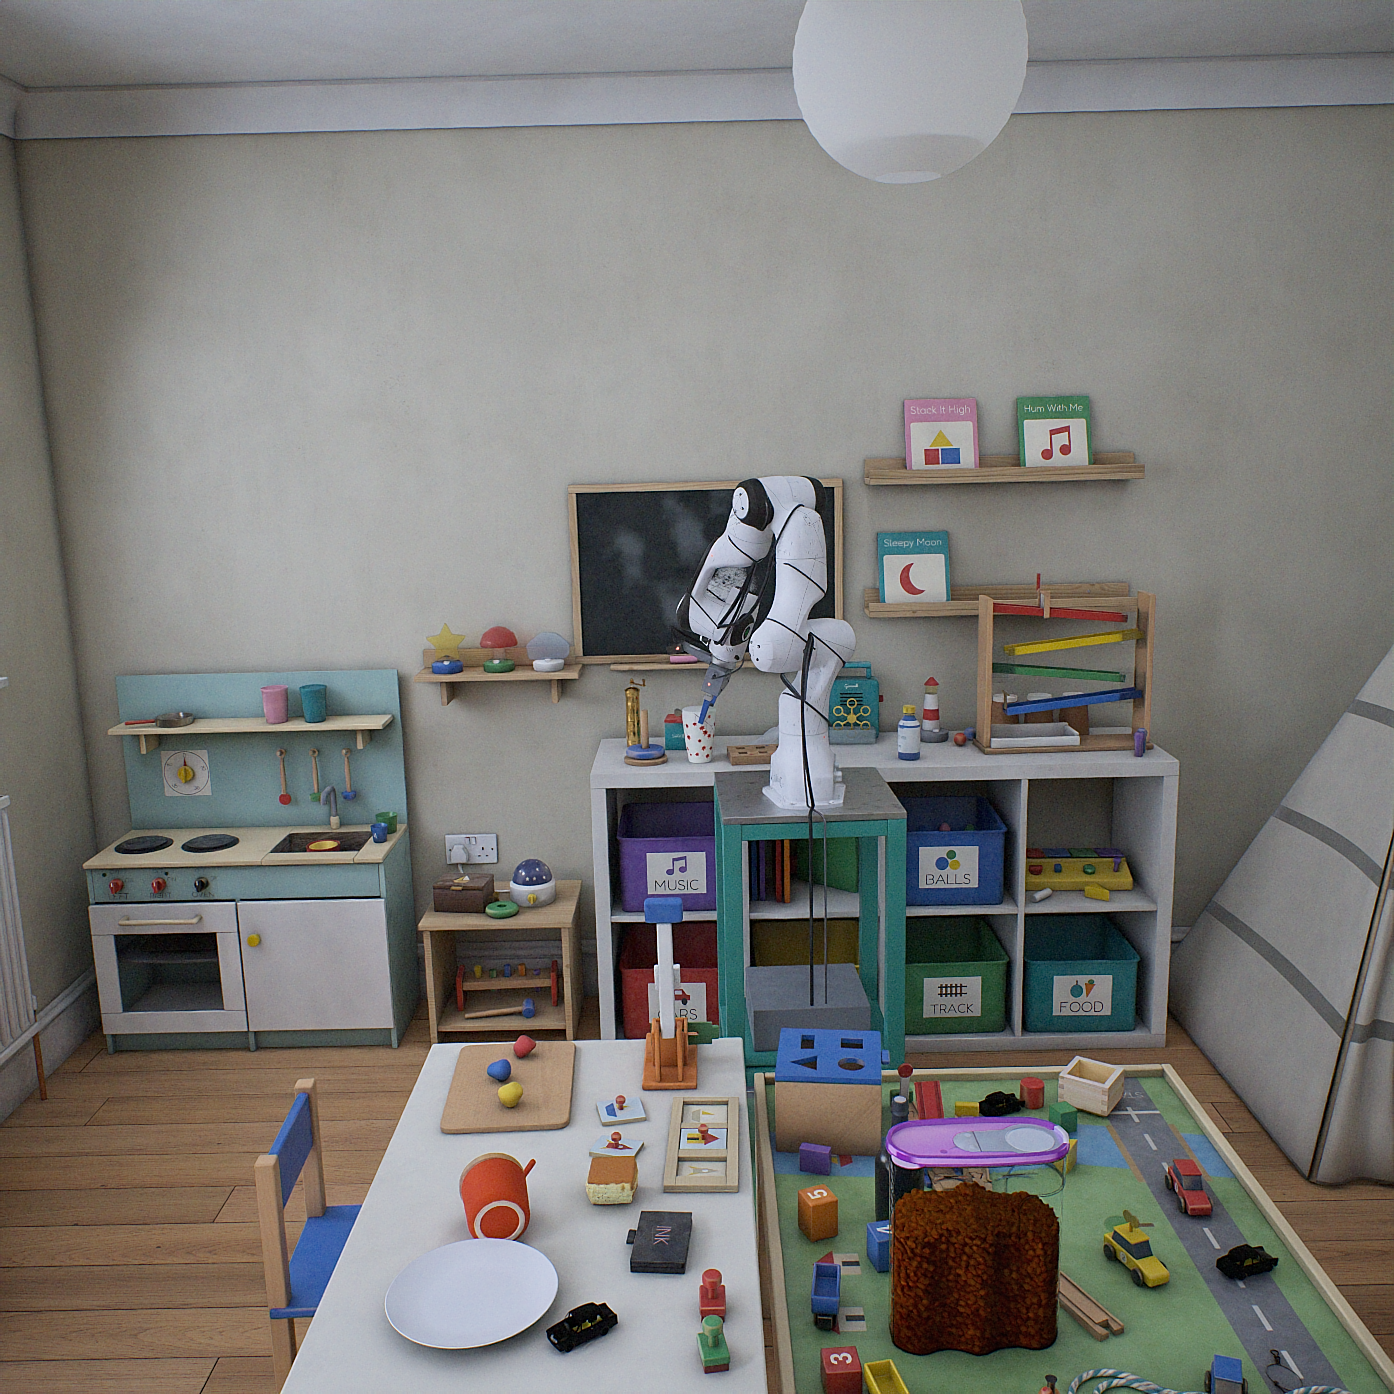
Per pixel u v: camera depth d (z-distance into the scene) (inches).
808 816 108.62
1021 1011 133.73
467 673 138.69
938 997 134.36
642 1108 81.25
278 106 131.00
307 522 140.26
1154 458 138.73
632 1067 87.17
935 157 74.45
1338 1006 113.57
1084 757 130.65
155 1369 91.11
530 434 138.38
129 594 141.84
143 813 145.32
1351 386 137.22
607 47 119.60
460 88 129.46
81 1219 109.05
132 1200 111.62
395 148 132.78
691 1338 60.92
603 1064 87.69
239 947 135.62
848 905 133.29
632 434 138.36
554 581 141.46
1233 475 139.06
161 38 113.79
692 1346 60.39
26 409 134.09
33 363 135.71
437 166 133.12
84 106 130.68
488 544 140.68
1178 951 144.16
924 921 145.91
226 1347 93.17
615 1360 59.59
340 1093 129.09
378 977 136.17
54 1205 111.17
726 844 109.59
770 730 140.67
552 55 121.69
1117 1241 71.79
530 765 145.52
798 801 111.69
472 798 146.29
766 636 111.04
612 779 128.89
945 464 136.32
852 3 70.74
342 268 135.10
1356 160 132.80
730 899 110.56
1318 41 123.18
